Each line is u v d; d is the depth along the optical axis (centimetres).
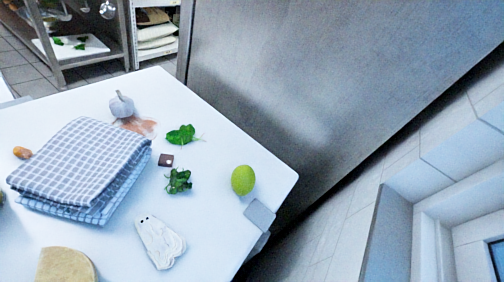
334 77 49.9
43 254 30.0
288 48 52.6
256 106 67.3
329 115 55.1
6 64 155.4
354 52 45.1
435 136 38.9
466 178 35.9
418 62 40.1
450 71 38.2
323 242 51.6
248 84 64.9
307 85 54.5
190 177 48.3
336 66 48.5
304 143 63.8
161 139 52.5
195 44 69.0
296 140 65.0
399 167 43.2
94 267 31.8
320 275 41.7
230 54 63.2
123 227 37.9
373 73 45.0
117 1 149.0
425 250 34.3
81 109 50.7
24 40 150.4
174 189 43.6
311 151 63.8
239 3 54.1
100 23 186.4
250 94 66.3
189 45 71.7
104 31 189.0
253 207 47.8
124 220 38.6
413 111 44.3
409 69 41.3
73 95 52.6
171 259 36.2
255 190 51.6
